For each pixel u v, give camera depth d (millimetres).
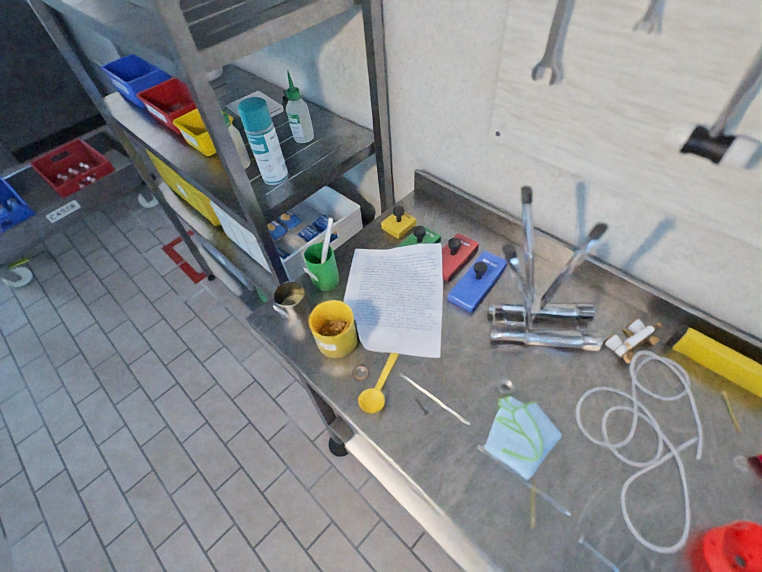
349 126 1164
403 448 703
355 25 957
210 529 1447
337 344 776
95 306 2135
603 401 725
